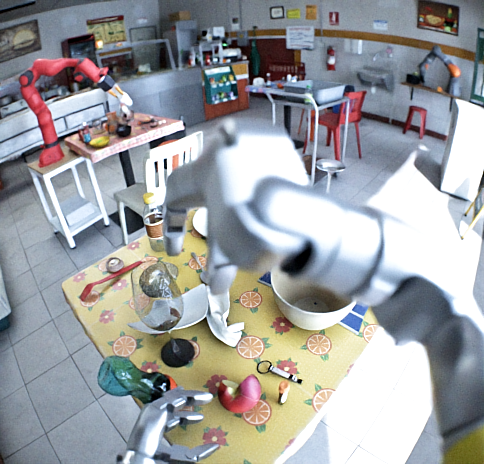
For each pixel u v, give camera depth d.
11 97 5.314
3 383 1.142
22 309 1.589
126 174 2.179
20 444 0.889
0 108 4.835
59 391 1.159
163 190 1.615
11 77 5.090
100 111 3.395
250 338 0.587
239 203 0.159
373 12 3.616
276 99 2.277
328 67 4.615
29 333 1.437
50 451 0.897
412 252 0.165
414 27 3.293
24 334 1.428
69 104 3.018
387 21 3.547
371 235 0.167
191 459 0.316
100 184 3.003
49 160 1.837
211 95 4.560
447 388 0.130
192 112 4.448
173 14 6.079
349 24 4.027
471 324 0.146
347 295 0.183
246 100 5.170
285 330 0.597
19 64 5.095
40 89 5.789
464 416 0.109
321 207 0.162
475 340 0.135
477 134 1.990
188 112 4.395
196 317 0.603
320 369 0.514
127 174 2.183
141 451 0.294
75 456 0.902
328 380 0.493
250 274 0.740
